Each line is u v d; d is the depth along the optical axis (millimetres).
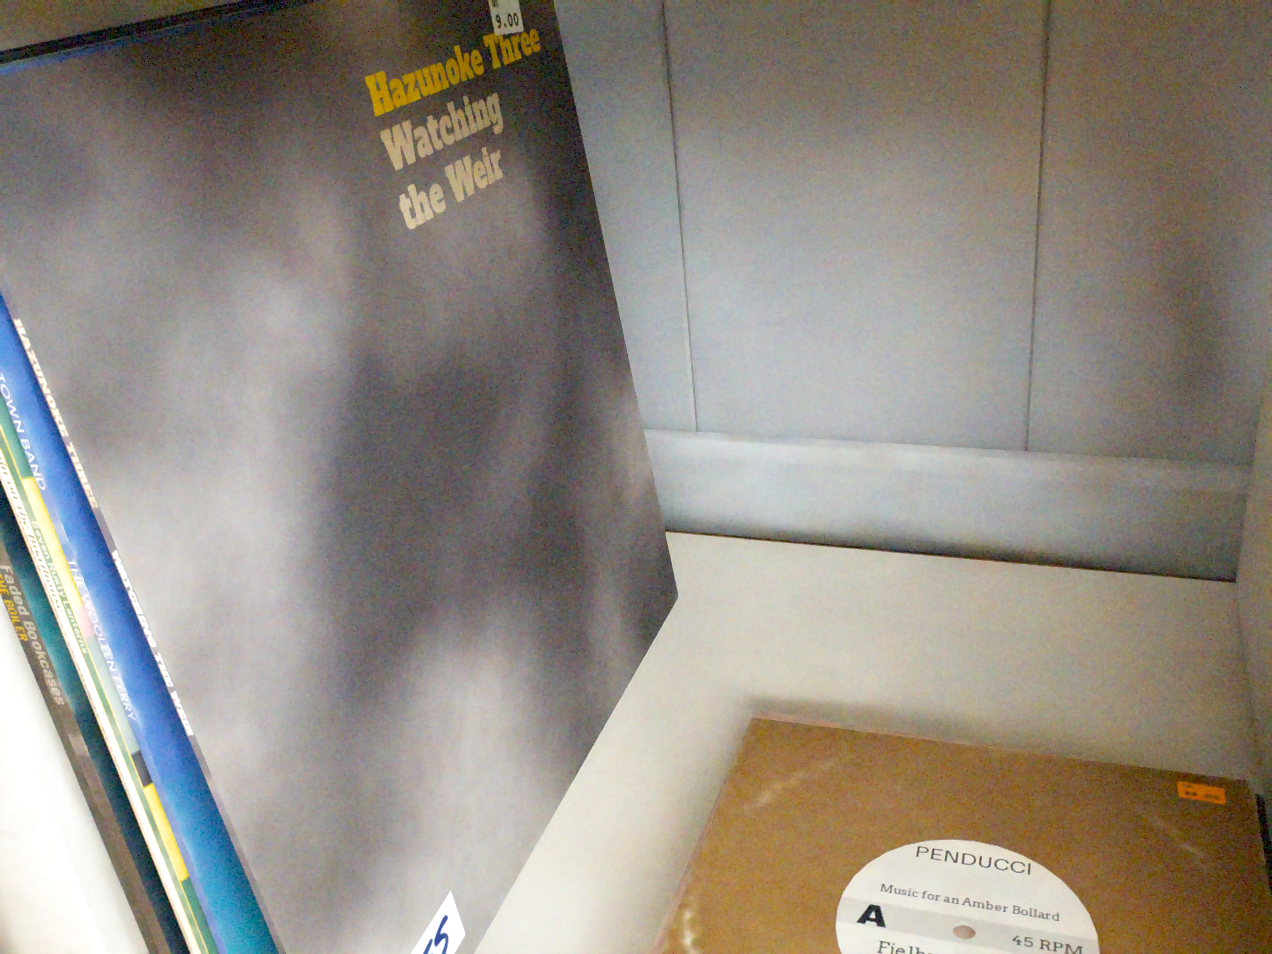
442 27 435
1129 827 419
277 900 342
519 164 487
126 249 297
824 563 656
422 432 416
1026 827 423
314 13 368
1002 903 395
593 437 545
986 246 667
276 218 349
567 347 523
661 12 670
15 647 324
